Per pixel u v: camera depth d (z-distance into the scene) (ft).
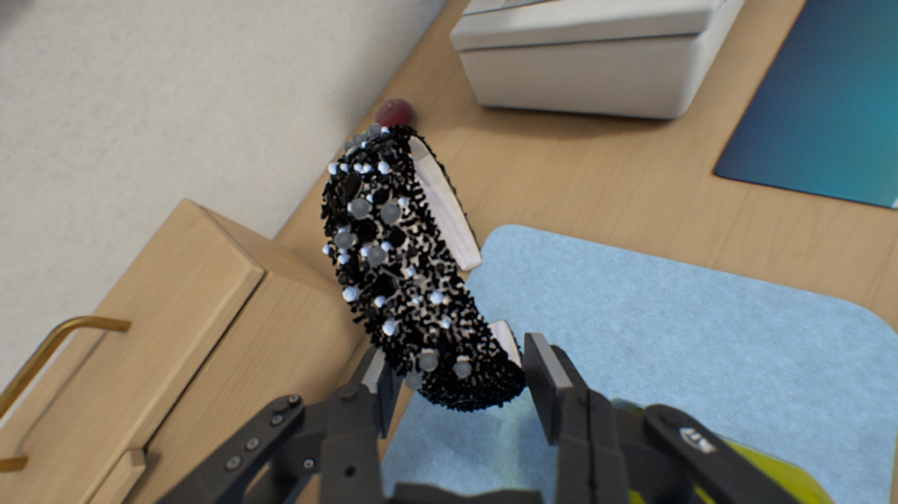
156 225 1.047
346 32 1.276
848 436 0.395
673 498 0.234
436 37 1.421
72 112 0.828
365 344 0.838
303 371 0.720
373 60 1.408
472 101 1.085
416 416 0.673
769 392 0.444
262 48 1.085
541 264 0.691
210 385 0.562
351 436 0.221
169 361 0.527
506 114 0.974
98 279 0.988
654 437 0.236
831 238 0.492
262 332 0.606
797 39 0.647
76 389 0.656
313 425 0.274
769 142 0.588
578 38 0.635
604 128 0.781
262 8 1.045
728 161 0.607
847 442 0.394
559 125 0.854
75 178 0.875
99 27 0.810
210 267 0.610
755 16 0.721
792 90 0.609
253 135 1.163
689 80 0.593
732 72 0.688
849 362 0.422
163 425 0.530
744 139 0.611
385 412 0.325
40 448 0.614
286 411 0.271
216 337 0.541
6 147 0.772
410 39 1.511
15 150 0.783
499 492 0.197
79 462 0.521
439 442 0.627
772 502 0.177
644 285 0.578
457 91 1.154
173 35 0.914
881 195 0.482
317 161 1.386
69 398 0.652
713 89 0.691
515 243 0.745
